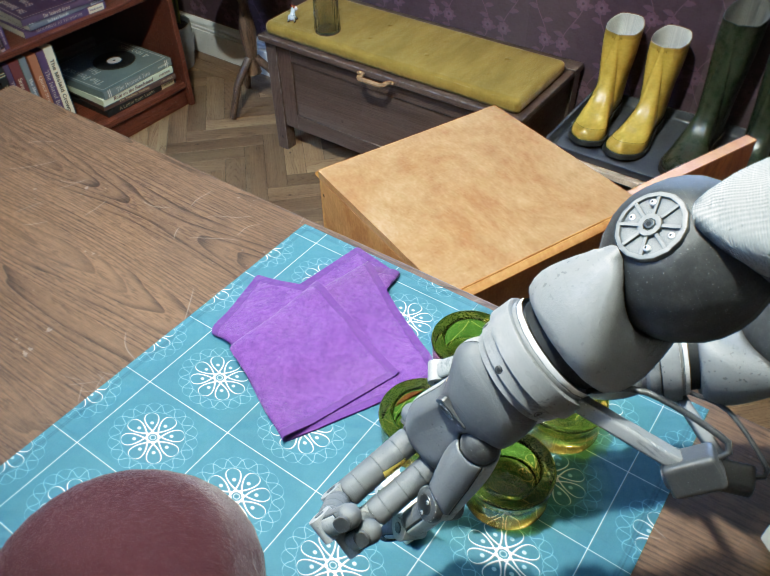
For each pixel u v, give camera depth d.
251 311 0.744
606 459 0.616
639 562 0.551
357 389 0.668
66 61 2.700
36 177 0.933
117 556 0.277
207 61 3.120
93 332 0.733
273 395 0.656
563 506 0.585
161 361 0.702
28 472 0.615
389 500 0.430
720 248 0.295
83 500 0.301
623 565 0.549
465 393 0.371
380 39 2.189
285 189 2.435
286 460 0.619
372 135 2.334
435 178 1.245
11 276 0.796
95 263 0.810
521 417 0.364
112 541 0.282
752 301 0.308
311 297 0.738
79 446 0.633
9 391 0.680
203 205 0.885
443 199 1.201
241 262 0.807
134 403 0.666
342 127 2.396
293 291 0.765
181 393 0.674
